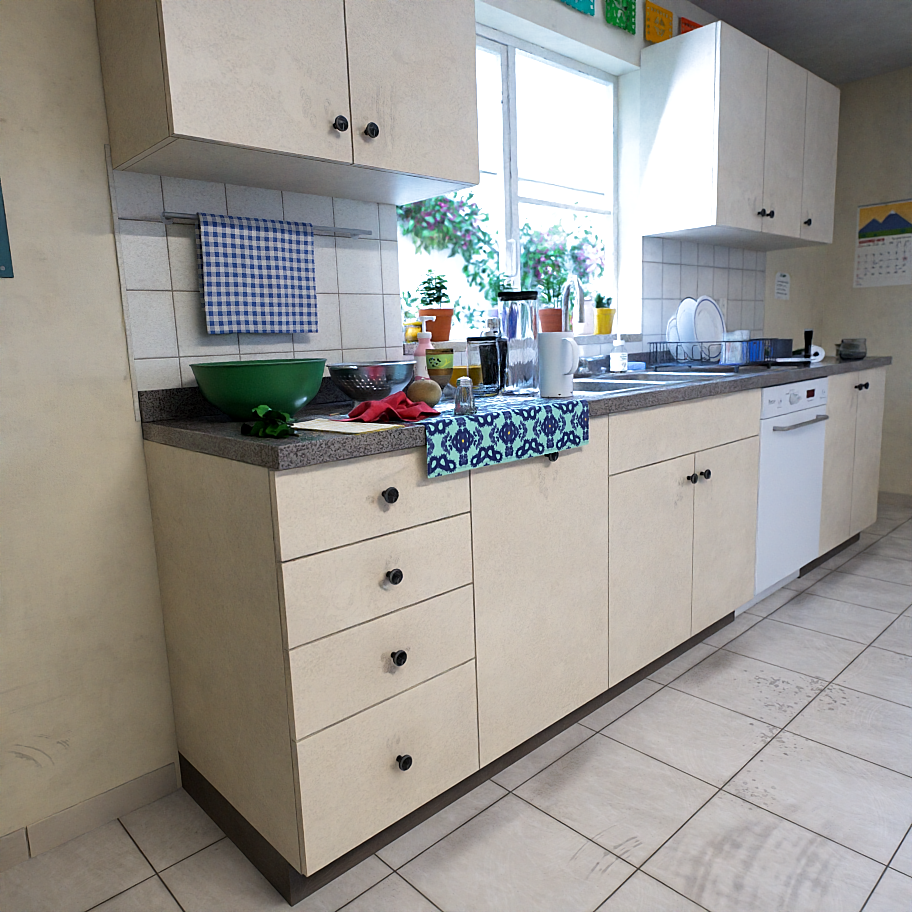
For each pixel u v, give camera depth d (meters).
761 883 1.373
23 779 1.492
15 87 1.363
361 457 1.282
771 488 2.534
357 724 1.336
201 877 1.440
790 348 3.009
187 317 1.630
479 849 1.491
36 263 1.416
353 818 1.352
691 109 2.621
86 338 1.492
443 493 1.431
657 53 2.687
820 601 2.750
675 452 2.052
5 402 1.403
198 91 1.280
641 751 1.816
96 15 1.438
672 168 2.707
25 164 1.387
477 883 1.398
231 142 1.331
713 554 2.282
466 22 1.697
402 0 1.565
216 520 1.356
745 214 2.769
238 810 1.485
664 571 2.076
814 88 3.095
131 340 1.549
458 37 1.685
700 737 1.868
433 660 1.458
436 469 1.374
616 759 1.786
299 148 1.428
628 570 1.940
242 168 1.522
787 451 2.600
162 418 1.597
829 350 4.277
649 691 2.114
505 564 1.584
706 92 2.572
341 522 1.265
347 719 1.319
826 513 2.958
